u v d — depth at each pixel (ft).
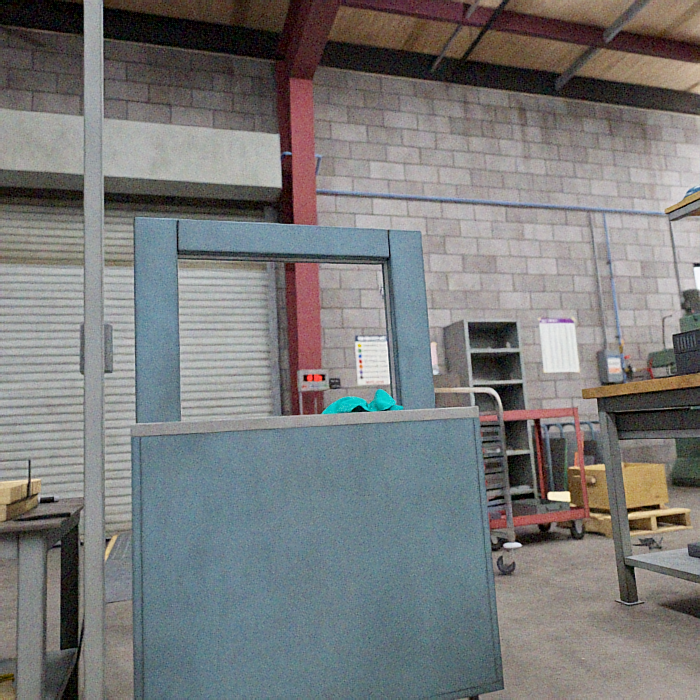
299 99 18.353
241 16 19.593
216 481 4.618
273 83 20.395
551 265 22.668
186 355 17.896
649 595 8.430
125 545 14.002
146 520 4.429
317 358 17.976
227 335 18.406
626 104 24.844
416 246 6.431
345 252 6.174
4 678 5.096
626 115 24.950
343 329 19.797
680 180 25.309
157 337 5.490
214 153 17.431
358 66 21.219
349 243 6.203
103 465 4.289
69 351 16.955
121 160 16.604
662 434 7.759
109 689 6.316
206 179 17.242
